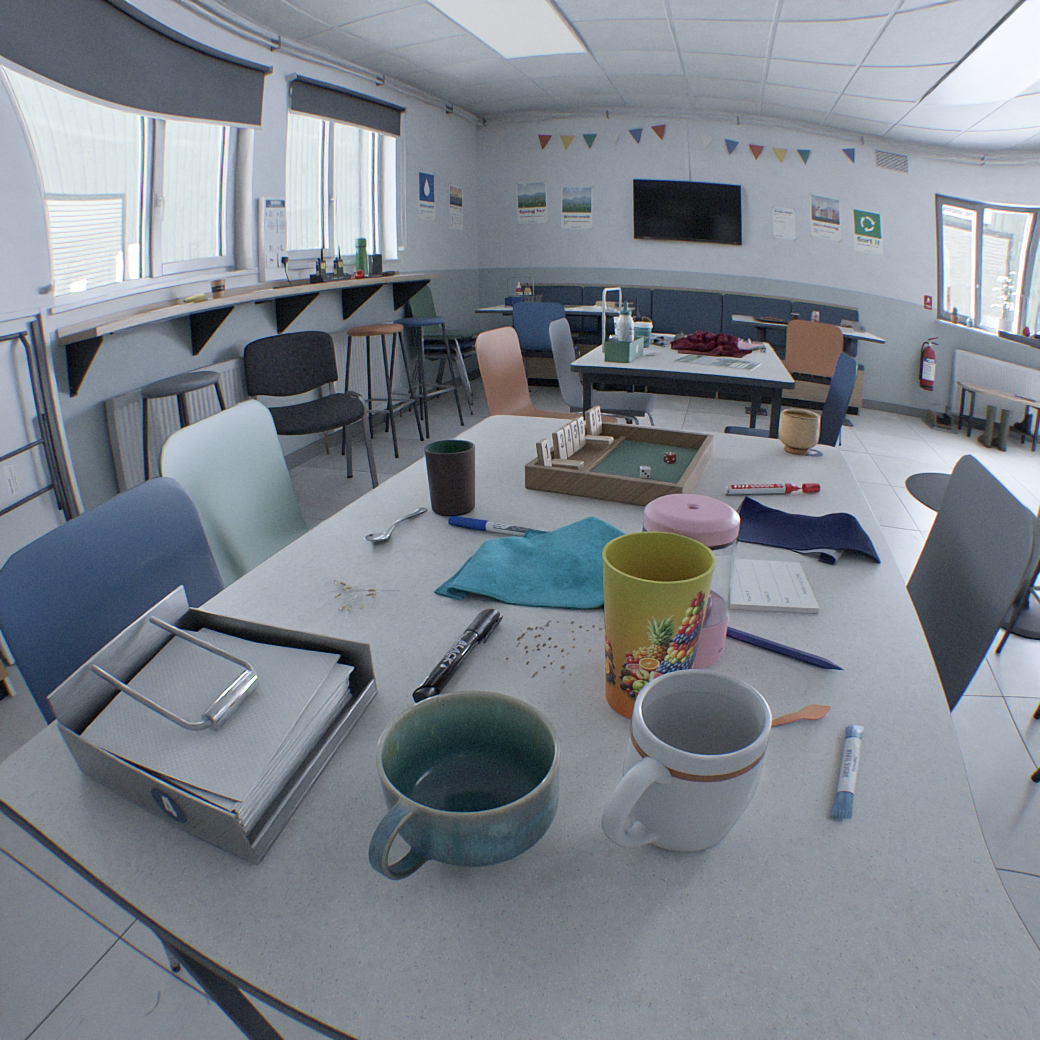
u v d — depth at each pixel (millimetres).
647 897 305
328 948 266
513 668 520
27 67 1424
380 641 558
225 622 502
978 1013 205
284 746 375
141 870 290
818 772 384
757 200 4633
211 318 2488
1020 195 3659
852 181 4225
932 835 303
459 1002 240
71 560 639
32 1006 709
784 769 392
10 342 1538
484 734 393
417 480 966
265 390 2862
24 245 1523
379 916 293
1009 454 3921
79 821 313
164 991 733
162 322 2345
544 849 344
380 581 664
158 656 455
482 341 2305
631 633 421
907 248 4289
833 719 434
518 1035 221
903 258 4345
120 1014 698
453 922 292
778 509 839
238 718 393
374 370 4032
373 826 358
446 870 328
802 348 3747
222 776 339
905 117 3276
